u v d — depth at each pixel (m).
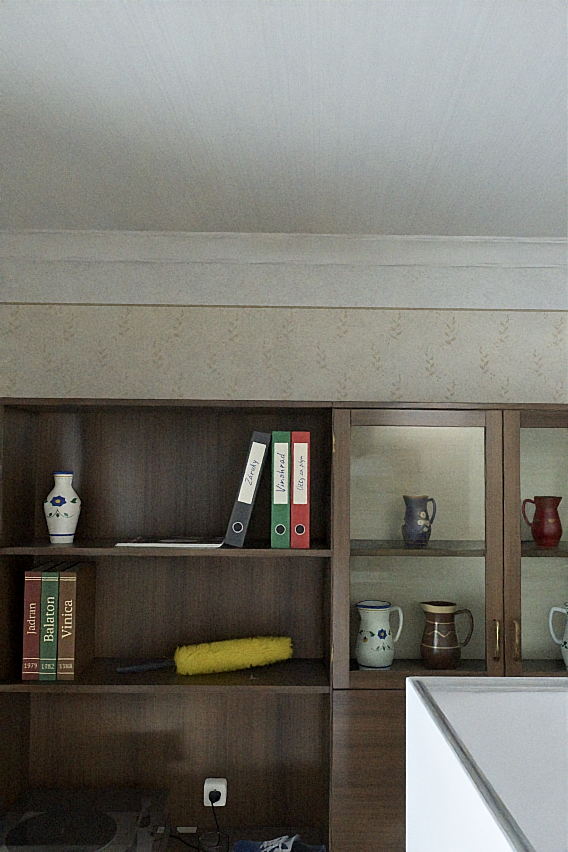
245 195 1.965
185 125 1.562
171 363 2.330
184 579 2.286
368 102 1.455
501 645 1.987
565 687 1.400
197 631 2.278
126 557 2.286
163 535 2.291
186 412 2.257
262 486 2.305
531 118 1.516
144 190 1.935
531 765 1.409
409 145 1.649
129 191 1.944
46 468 2.295
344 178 1.842
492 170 1.784
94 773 2.251
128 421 2.307
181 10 1.166
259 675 2.089
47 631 2.028
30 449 2.235
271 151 1.687
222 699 2.270
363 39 1.240
